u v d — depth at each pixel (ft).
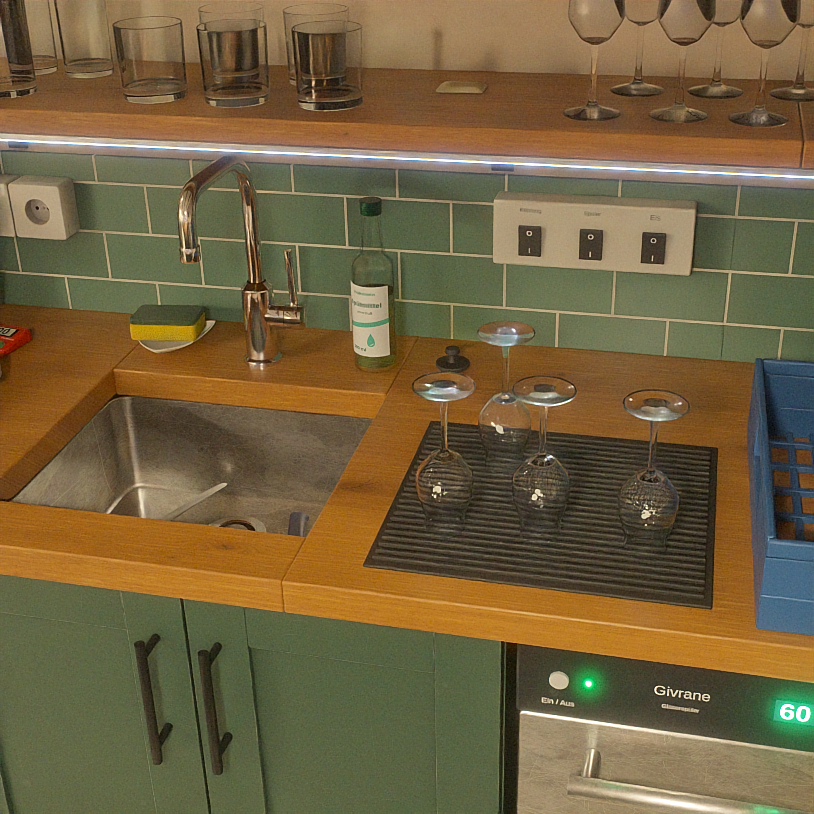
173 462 5.689
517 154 4.340
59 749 4.852
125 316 6.069
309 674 4.351
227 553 4.198
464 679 4.157
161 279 5.960
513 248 5.309
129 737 4.724
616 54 4.993
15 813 5.101
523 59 5.091
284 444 5.493
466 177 5.353
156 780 4.760
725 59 4.901
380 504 4.456
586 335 5.560
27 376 5.483
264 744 4.565
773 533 3.646
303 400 5.362
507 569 4.053
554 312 5.546
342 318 5.820
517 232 5.271
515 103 4.630
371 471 4.667
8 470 4.750
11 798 5.063
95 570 4.221
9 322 6.035
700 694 3.990
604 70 5.033
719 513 4.350
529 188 5.308
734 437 4.837
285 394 5.370
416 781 4.466
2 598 4.507
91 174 5.788
